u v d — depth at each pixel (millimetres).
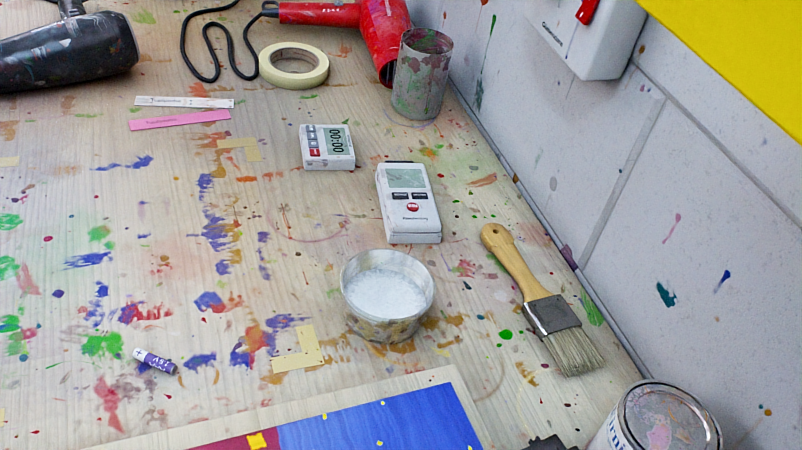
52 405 608
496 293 782
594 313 782
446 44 985
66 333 663
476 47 996
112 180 823
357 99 1022
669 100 654
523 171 915
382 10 1071
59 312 679
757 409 595
